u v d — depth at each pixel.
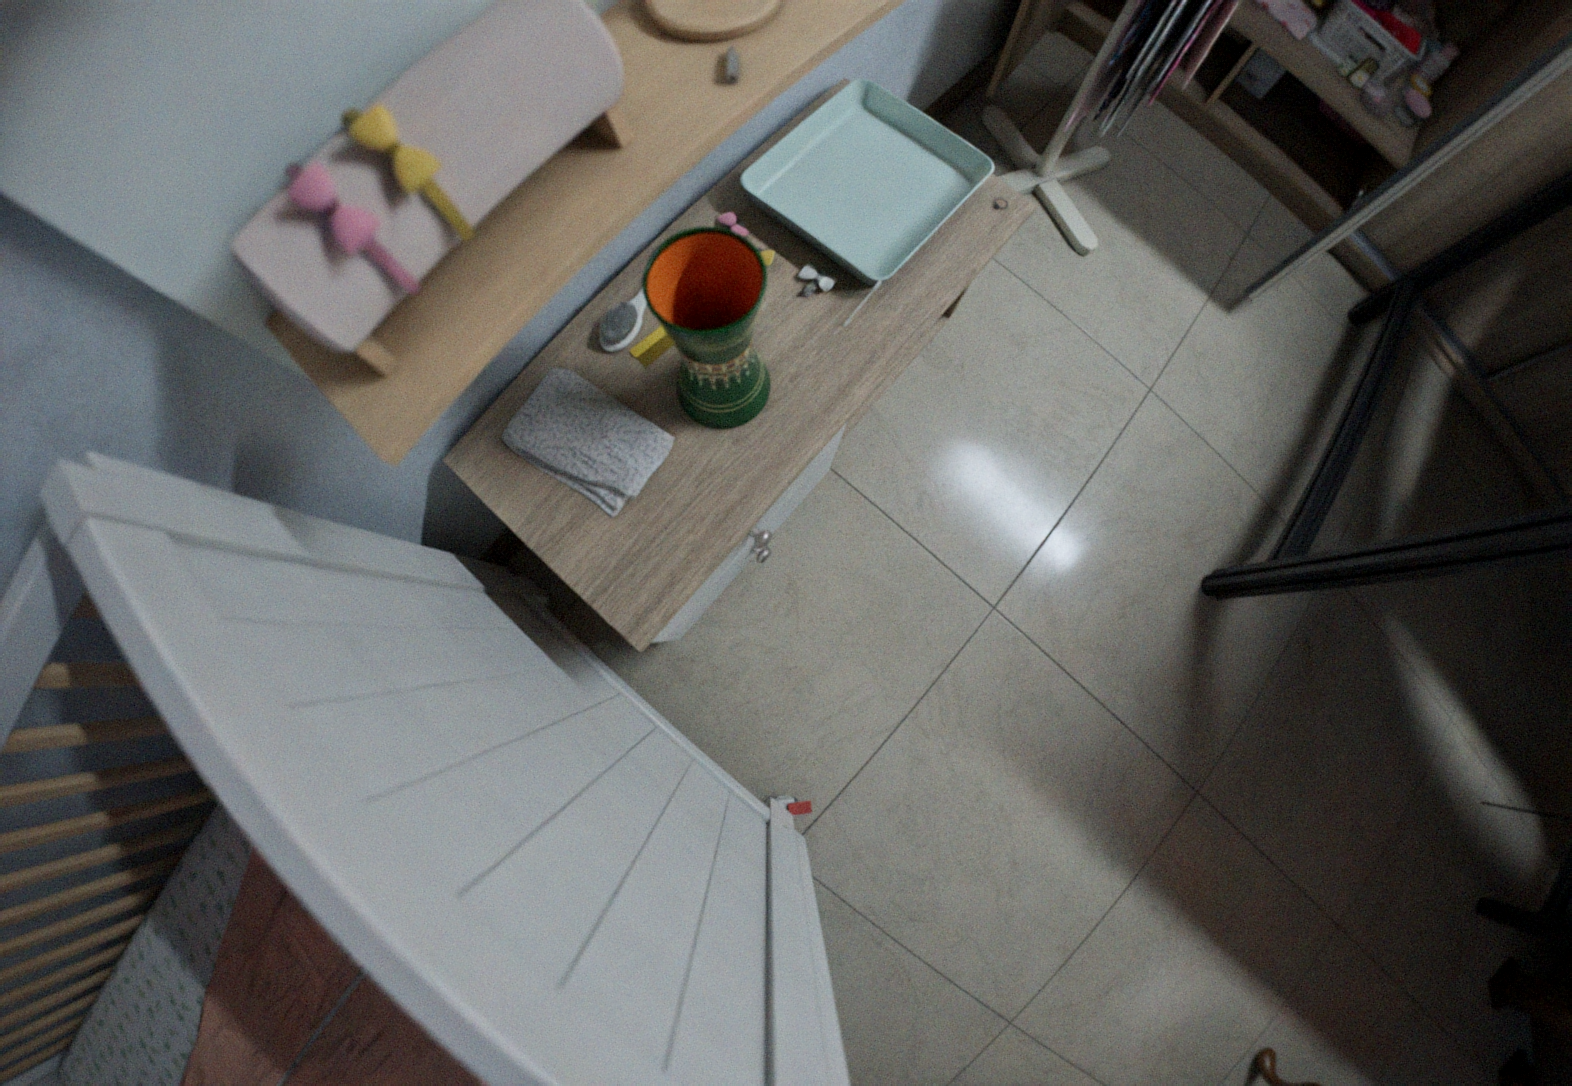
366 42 0.309
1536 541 0.468
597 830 0.503
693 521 0.744
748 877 0.659
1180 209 1.315
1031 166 1.290
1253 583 1.008
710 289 0.614
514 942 0.302
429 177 0.292
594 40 0.318
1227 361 1.251
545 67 0.310
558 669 0.820
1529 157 0.738
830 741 1.137
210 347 0.400
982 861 1.097
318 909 0.231
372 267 0.309
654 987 0.355
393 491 0.746
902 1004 1.052
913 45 0.970
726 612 1.174
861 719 1.142
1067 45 1.399
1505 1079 0.895
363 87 0.332
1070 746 1.129
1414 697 1.124
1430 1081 0.945
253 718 0.273
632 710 0.927
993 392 1.238
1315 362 1.253
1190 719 1.132
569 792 0.527
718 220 0.807
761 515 0.746
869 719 1.142
